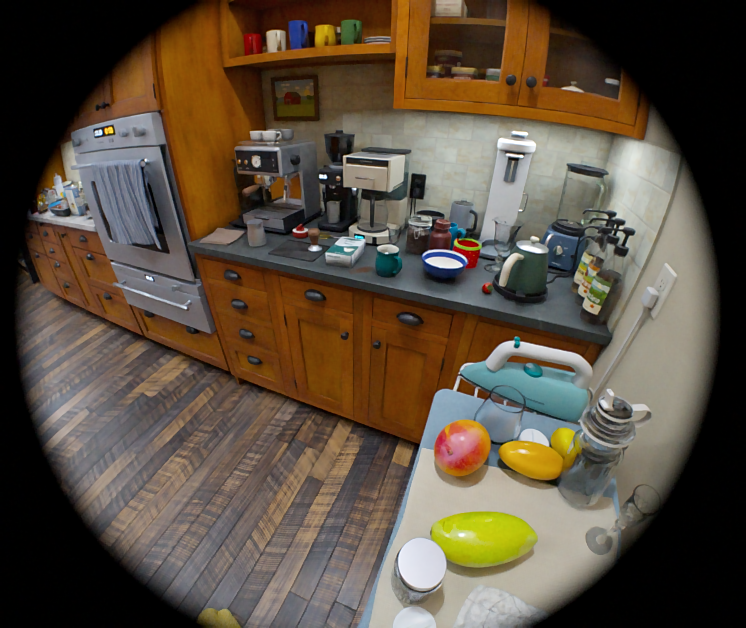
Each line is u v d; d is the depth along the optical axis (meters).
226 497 1.274
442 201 1.409
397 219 1.364
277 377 1.582
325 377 1.440
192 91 1.094
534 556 0.409
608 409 0.394
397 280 1.039
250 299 1.340
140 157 1.117
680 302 0.528
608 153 1.055
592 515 0.452
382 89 1.248
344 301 1.141
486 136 1.201
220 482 1.328
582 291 0.908
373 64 1.206
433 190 1.399
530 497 0.487
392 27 0.909
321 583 1.024
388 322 1.114
